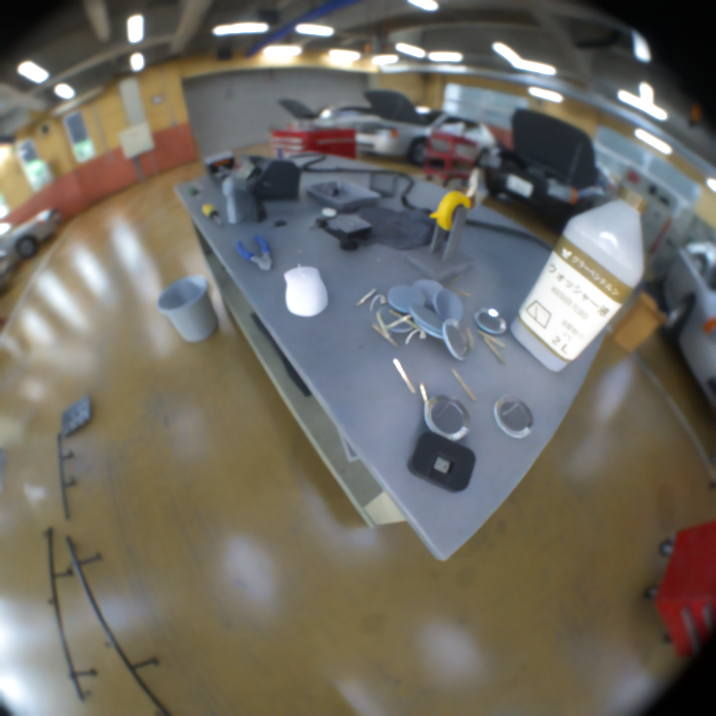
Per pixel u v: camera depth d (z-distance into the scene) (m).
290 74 5.548
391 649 0.559
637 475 0.757
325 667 0.528
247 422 1.061
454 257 0.430
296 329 0.348
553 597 0.561
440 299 0.345
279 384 0.885
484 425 0.263
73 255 2.570
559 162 2.050
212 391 1.149
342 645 0.579
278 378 0.899
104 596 0.587
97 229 3.120
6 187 2.478
